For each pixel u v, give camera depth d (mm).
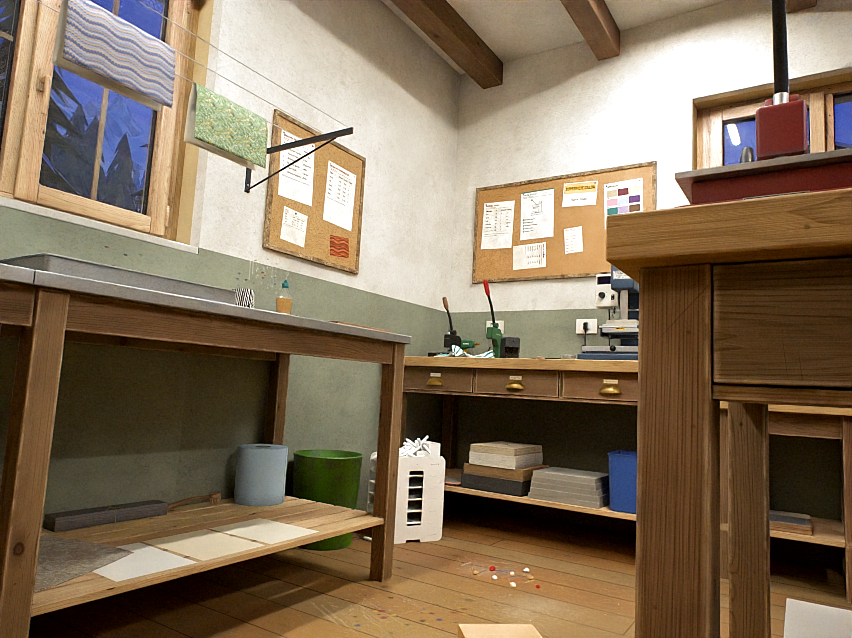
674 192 3197
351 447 3039
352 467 2556
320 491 2491
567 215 3498
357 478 2596
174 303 1427
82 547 1596
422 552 2534
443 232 3829
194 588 1961
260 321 1678
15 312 1174
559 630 1772
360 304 3118
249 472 2256
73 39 1494
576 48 3611
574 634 1748
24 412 1172
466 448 3681
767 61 3029
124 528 1827
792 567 2606
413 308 3529
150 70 1668
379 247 3263
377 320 3237
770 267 577
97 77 1593
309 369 2796
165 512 2031
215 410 2356
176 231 2393
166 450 2176
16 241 1778
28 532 1174
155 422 2142
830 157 607
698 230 576
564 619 1861
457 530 2963
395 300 3379
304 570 2208
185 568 1477
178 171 2405
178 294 1521
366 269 3165
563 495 2672
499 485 2846
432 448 2812
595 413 3280
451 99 3943
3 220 1750
